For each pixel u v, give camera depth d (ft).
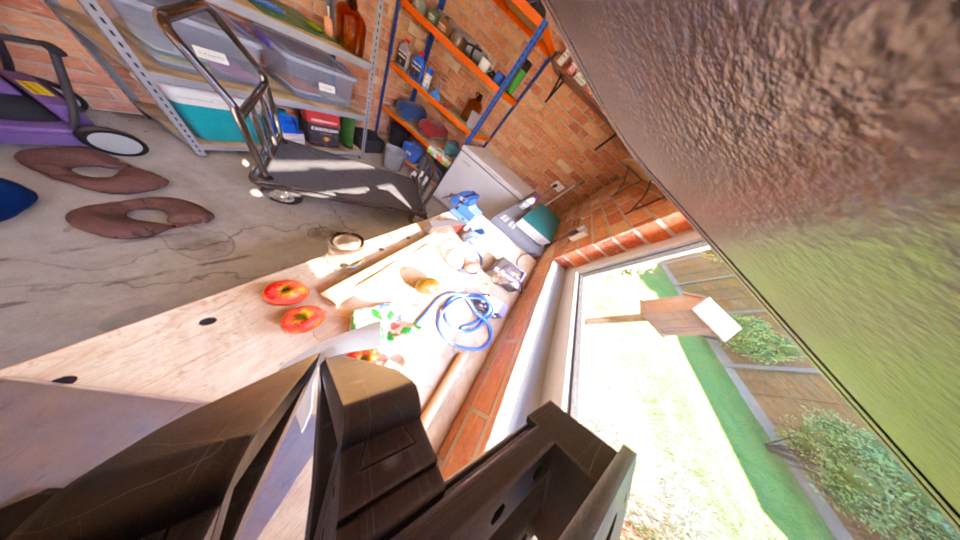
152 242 2.762
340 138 5.757
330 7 3.911
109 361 0.785
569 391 1.368
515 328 1.922
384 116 6.947
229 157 4.072
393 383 0.183
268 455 0.173
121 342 0.823
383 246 1.844
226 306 1.053
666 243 2.067
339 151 5.664
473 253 2.565
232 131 3.857
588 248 2.648
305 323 1.064
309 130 4.820
